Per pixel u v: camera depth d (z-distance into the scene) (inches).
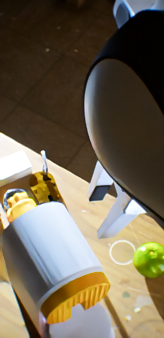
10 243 28.81
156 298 34.85
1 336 33.24
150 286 35.28
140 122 9.51
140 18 10.19
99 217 37.85
